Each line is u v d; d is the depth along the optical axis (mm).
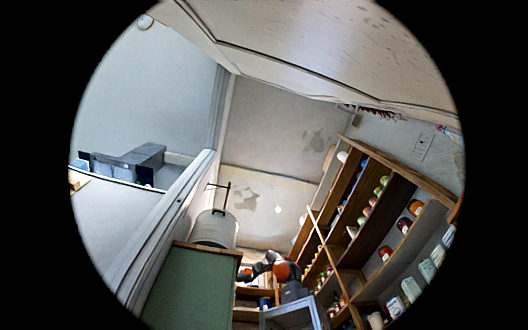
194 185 1242
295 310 980
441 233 974
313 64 472
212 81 2163
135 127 2321
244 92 2244
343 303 1393
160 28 1844
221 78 1640
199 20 351
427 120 1203
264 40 391
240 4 235
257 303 2295
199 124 2374
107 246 731
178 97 2210
